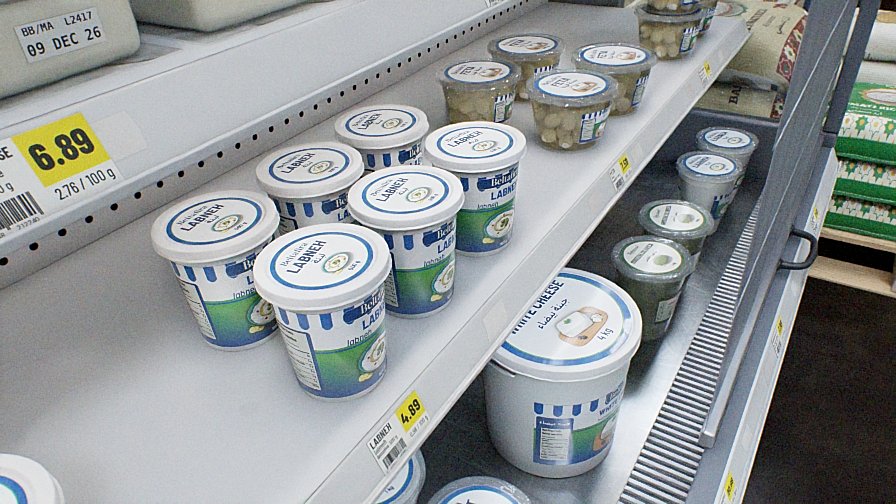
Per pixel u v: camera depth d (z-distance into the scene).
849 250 1.895
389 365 0.523
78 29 0.267
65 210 0.234
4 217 0.224
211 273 0.493
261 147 0.877
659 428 0.889
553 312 0.789
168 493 0.433
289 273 0.448
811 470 1.285
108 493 0.435
